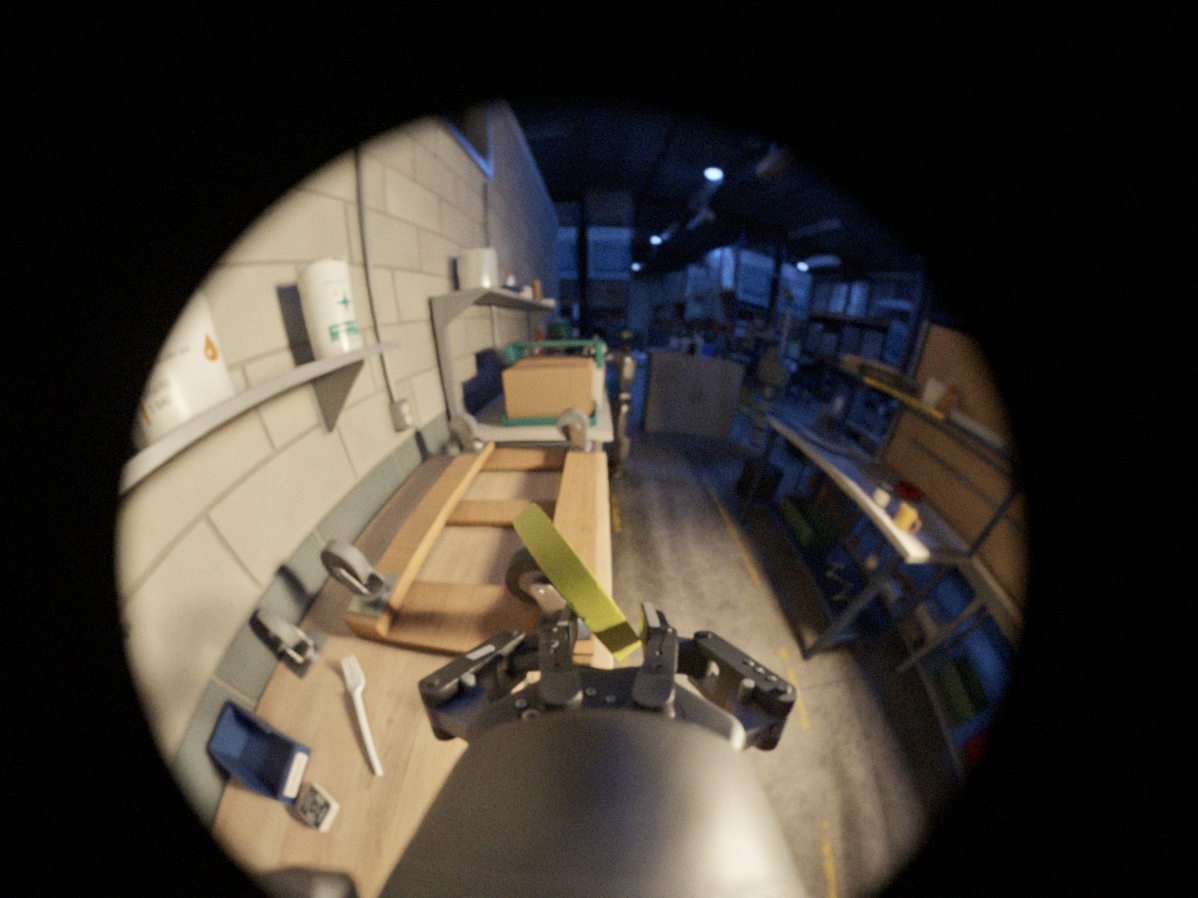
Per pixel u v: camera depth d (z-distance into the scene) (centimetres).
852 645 127.2
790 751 93.0
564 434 85.7
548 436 118.0
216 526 26.6
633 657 137.8
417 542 57.2
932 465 84.3
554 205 413.1
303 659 38.9
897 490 92.9
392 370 72.1
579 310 699.0
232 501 29.7
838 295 572.4
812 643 133.2
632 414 414.2
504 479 86.4
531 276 211.8
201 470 22.2
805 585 166.3
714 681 11.4
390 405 73.9
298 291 29.9
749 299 525.6
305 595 49.6
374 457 72.6
